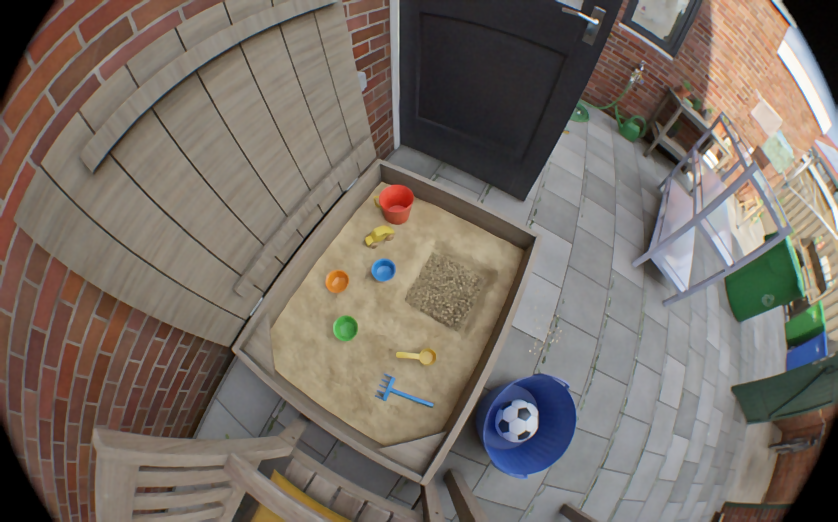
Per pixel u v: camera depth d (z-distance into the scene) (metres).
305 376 0.813
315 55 0.549
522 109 0.924
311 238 0.911
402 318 0.924
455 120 1.170
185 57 0.246
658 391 0.895
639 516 0.553
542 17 0.544
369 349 0.870
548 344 1.033
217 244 0.563
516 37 0.672
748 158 0.459
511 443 0.843
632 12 0.973
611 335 1.047
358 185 1.024
